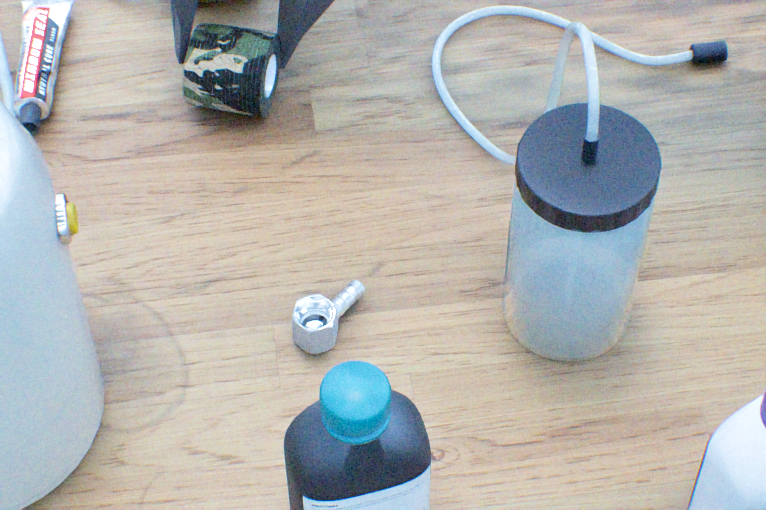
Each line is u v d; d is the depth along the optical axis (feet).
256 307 3.500
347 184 3.667
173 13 3.713
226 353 3.441
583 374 3.410
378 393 2.774
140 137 3.739
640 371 3.413
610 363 3.423
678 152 3.708
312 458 2.850
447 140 3.729
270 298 3.512
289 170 3.688
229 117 3.768
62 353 3.026
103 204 3.643
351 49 3.871
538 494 3.268
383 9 3.936
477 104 3.783
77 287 3.082
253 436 3.339
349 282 3.532
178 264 3.558
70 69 3.845
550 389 3.392
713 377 3.404
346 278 3.537
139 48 3.877
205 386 3.401
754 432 2.836
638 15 3.921
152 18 3.925
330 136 3.737
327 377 2.790
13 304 2.791
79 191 3.661
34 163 2.813
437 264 3.554
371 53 3.864
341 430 2.783
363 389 2.778
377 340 3.456
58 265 2.911
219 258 3.566
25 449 3.094
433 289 3.521
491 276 3.537
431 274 3.541
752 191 3.650
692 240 3.583
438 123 3.755
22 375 2.934
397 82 3.818
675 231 3.595
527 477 3.288
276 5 3.944
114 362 3.432
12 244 2.733
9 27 3.913
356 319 3.483
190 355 3.439
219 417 3.363
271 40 3.662
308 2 3.675
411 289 3.521
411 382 3.403
